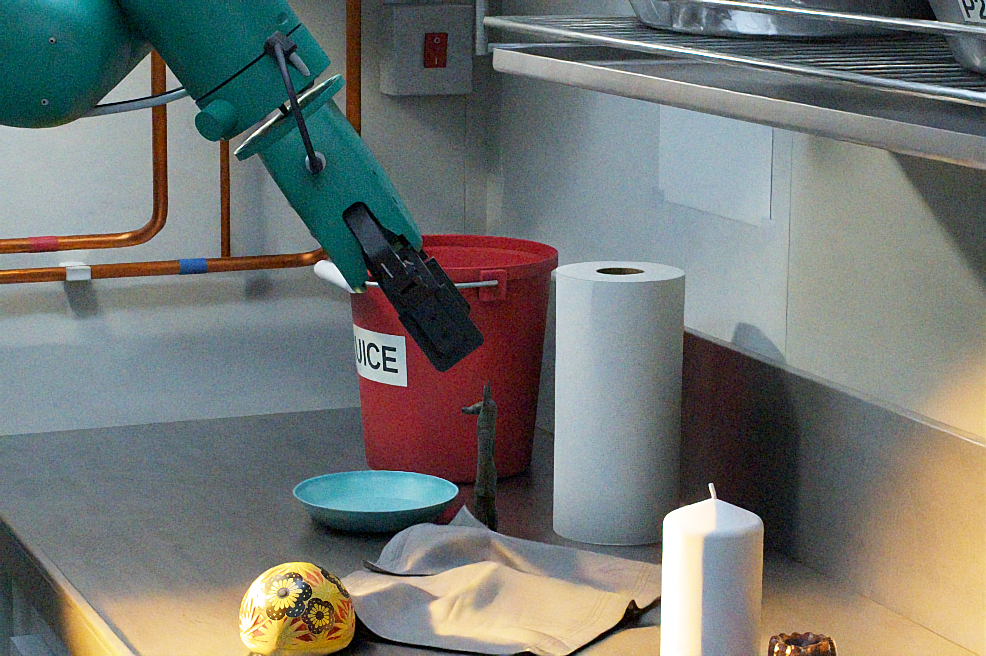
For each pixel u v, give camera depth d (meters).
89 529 2.136
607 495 2.093
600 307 2.065
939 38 1.670
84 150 2.479
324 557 2.056
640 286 2.059
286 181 1.342
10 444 2.446
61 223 2.483
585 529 2.106
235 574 2.005
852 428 1.957
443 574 1.961
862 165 1.944
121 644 1.796
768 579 2.004
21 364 2.493
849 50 1.547
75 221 2.489
